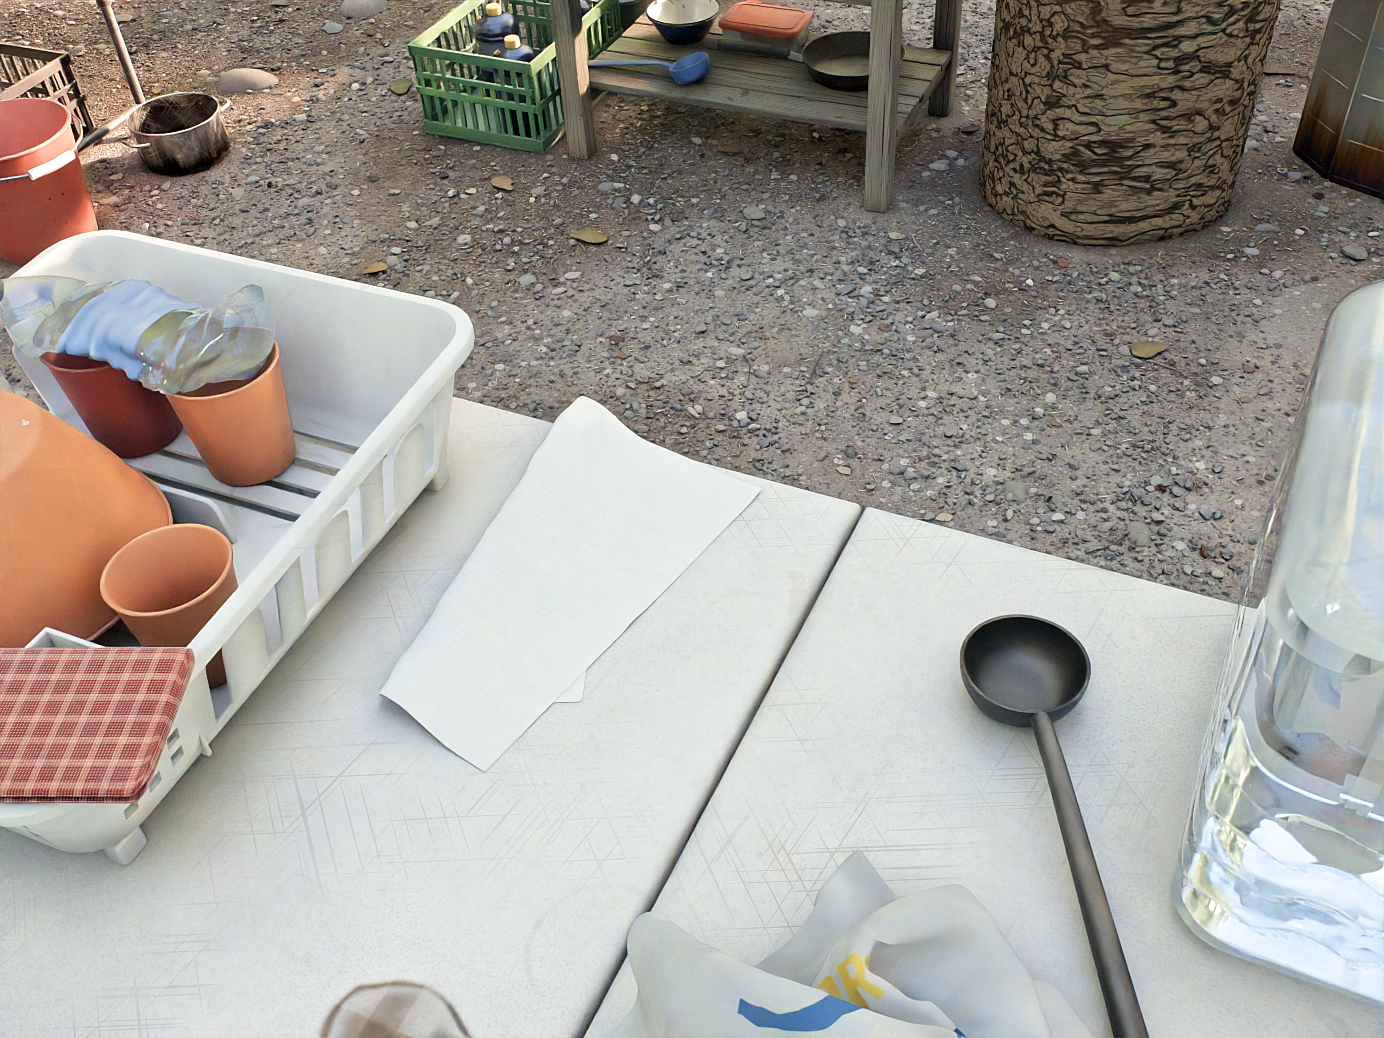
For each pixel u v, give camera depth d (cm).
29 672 66.7
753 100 266.8
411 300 89.0
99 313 86.4
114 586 75.5
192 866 72.4
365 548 85.1
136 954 68.8
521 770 75.7
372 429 95.5
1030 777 73.6
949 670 79.3
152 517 82.5
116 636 82.2
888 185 258.5
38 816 62.8
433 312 88.5
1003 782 73.4
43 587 75.3
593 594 85.2
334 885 71.0
